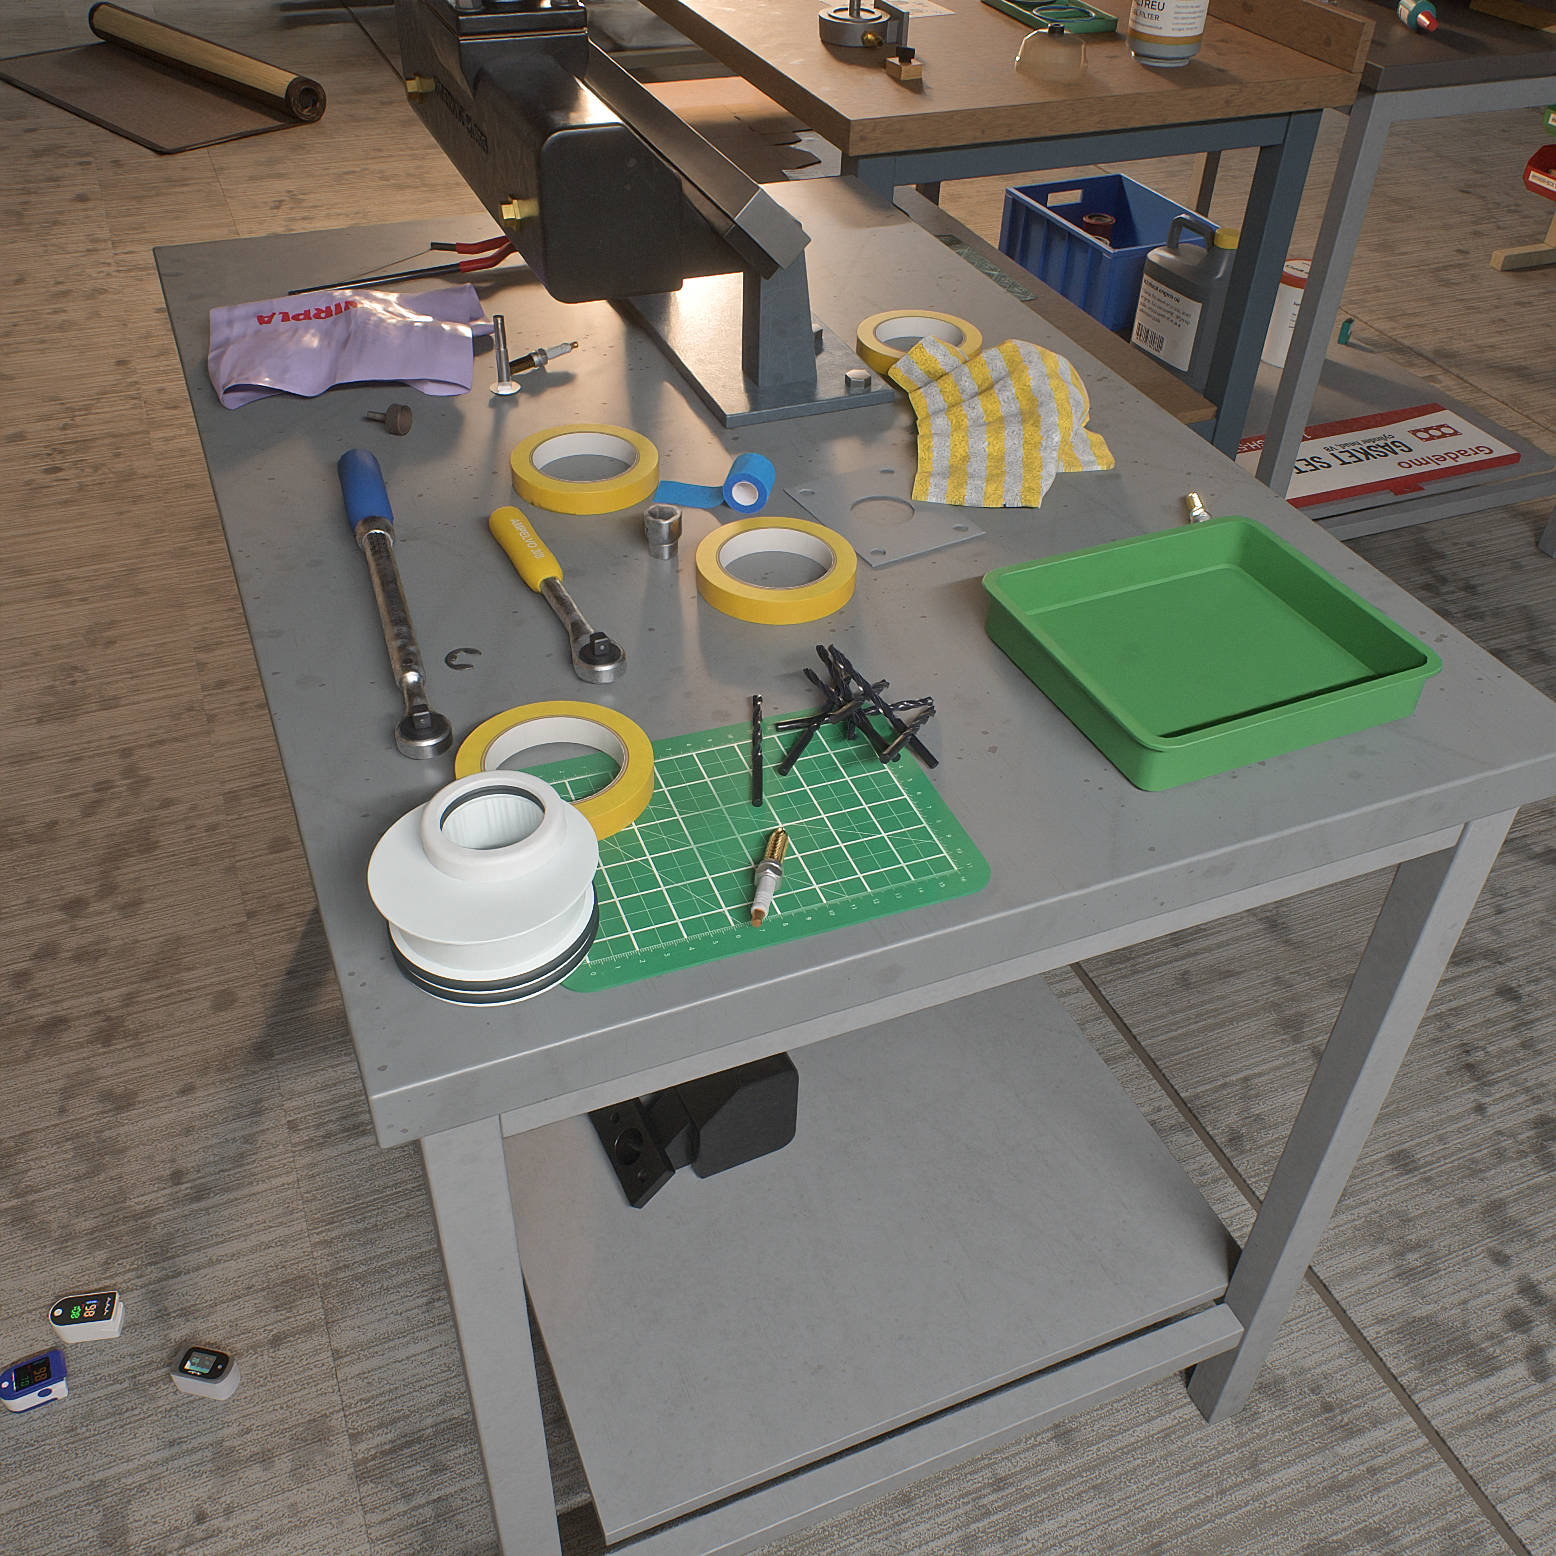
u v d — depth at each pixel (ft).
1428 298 12.165
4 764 7.038
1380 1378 4.887
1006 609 3.038
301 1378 4.761
